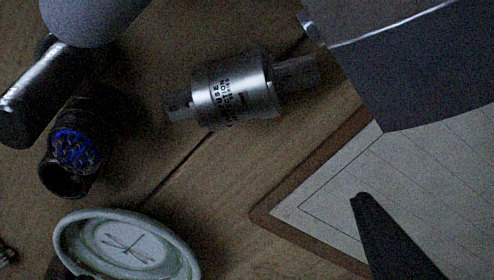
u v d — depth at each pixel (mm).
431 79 59
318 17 72
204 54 170
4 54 175
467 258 238
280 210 218
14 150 215
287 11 156
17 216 254
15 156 218
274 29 161
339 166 196
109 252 252
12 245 279
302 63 151
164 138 200
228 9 157
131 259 254
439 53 55
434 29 53
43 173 194
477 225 217
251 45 166
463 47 54
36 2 158
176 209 233
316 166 199
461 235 223
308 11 77
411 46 56
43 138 207
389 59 59
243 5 155
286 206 216
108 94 178
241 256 257
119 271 262
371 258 51
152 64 175
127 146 205
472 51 54
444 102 61
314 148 197
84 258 251
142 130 198
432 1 52
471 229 220
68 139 156
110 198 232
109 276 261
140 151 207
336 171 198
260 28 161
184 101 166
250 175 211
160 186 225
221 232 243
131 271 262
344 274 263
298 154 200
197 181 217
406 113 65
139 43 169
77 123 159
